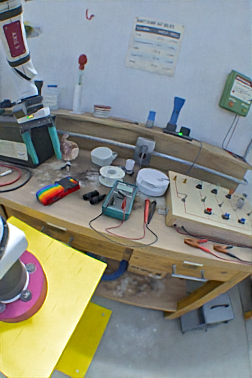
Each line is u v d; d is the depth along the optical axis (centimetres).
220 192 62.9
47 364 17.7
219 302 79.5
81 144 81.0
